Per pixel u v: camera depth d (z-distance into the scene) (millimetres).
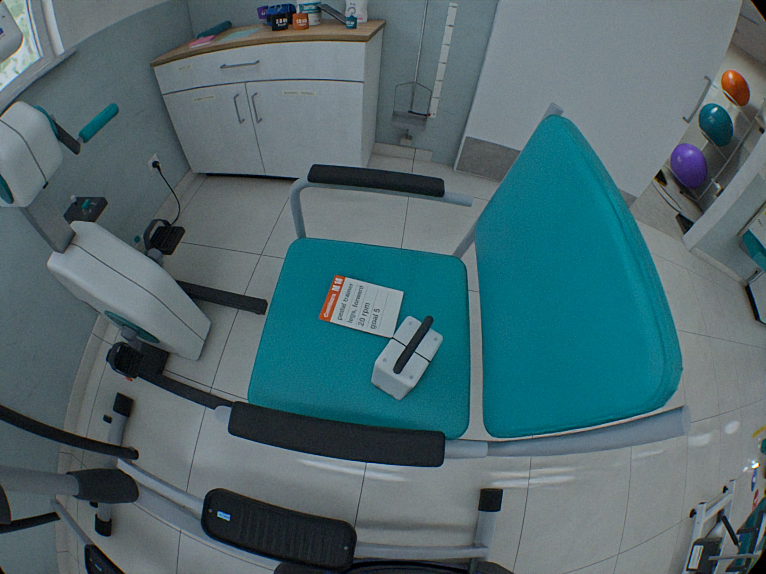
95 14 357
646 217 1654
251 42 758
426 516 744
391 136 1520
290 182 1466
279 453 828
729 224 1107
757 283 1240
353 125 1072
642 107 860
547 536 672
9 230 388
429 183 515
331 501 760
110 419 721
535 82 1007
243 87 938
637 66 700
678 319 1179
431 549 500
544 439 263
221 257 1201
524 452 286
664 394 135
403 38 1016
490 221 484
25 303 496
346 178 510
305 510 735
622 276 195
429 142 1511
